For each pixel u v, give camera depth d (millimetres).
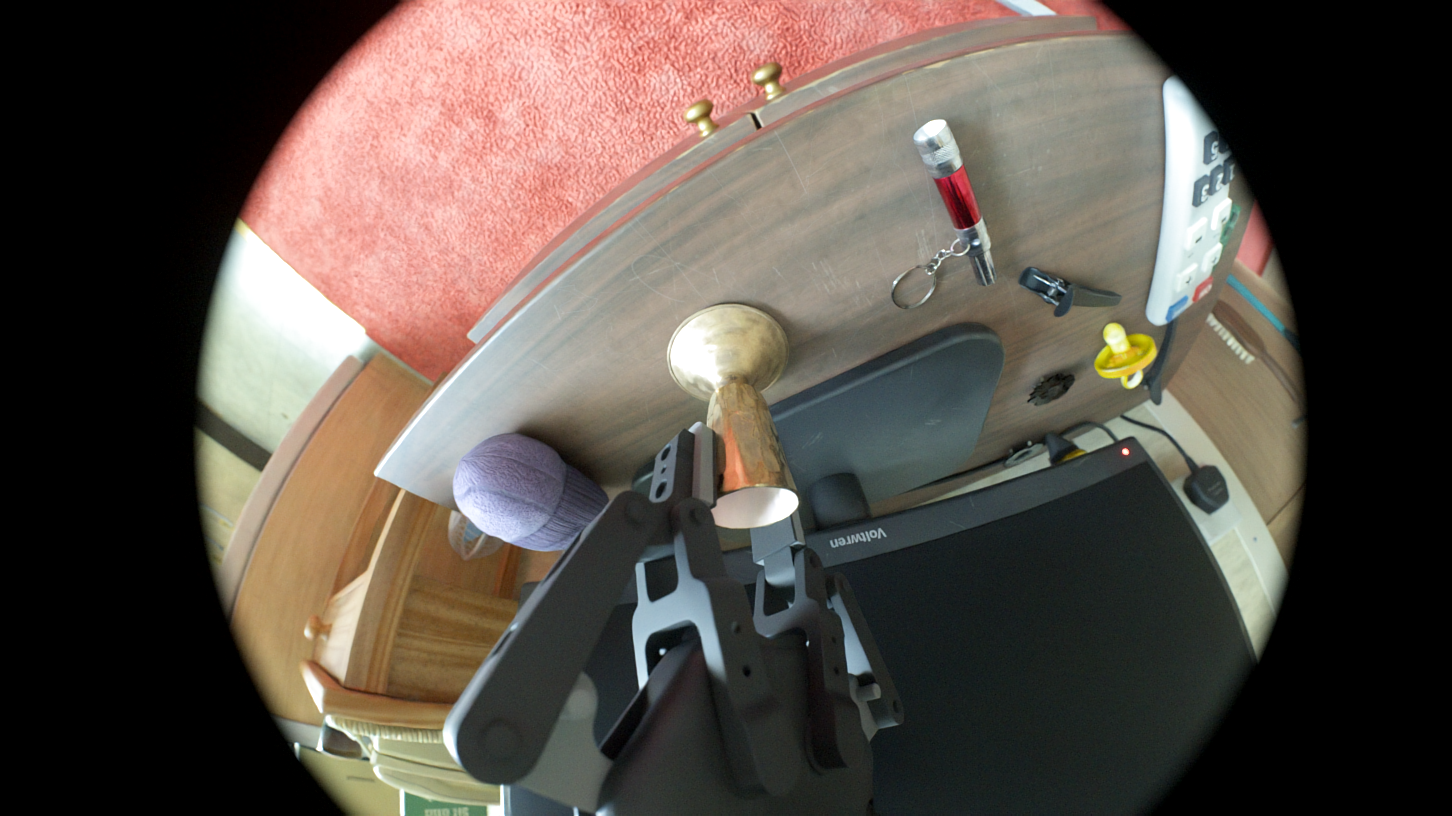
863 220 123
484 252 522
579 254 121
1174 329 181
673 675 59
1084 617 145
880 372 174
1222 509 190
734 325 148
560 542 193
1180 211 96
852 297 152
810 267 137
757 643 66
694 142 248
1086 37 54
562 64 326
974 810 103
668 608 73
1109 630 134
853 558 203
